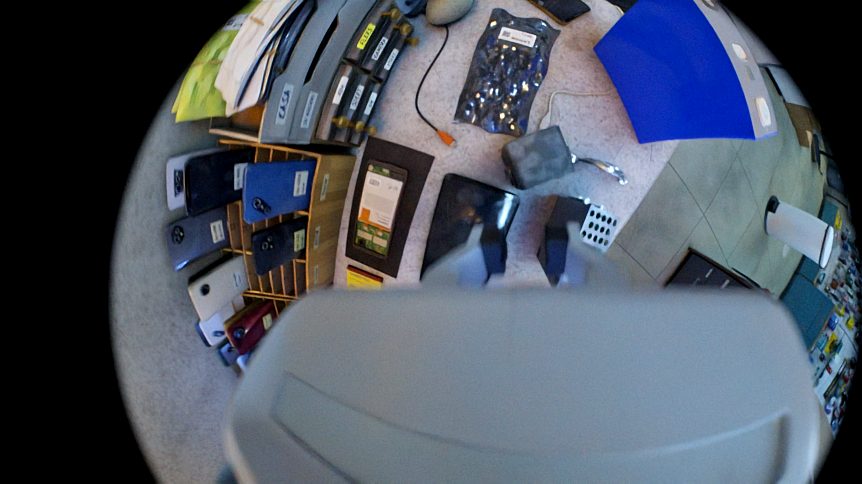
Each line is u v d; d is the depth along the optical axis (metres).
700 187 0.756
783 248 0.732
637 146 0.223
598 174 0.259
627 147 0.228
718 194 0.741
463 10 0.110
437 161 0.266
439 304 0.051
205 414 0.144
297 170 0.169
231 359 0.233
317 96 0.116
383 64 0.156
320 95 0.119
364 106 0.190
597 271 0.058
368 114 0.201
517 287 0.051
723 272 0.703
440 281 0.068
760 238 0.787
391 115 0.223
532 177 0.188
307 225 0.241
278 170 0.142
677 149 0.677
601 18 0.104
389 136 0.241
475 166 0.269
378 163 0.256
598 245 0.201
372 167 0.259
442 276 0.070
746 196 0.669
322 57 0.081
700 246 0.957
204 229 0.117
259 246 0.167
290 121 0.108
